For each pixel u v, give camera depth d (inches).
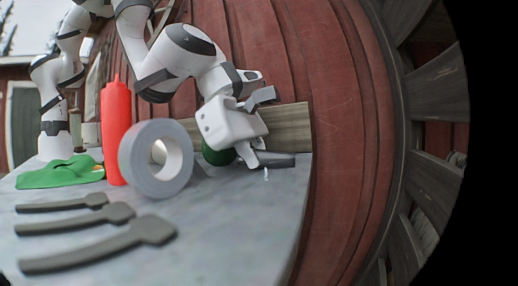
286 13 14.31
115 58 48.40
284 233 3.27
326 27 11.19
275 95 9.19
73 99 100.47
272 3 15.21
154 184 6.14
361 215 8.89
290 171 8.46
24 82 61.81
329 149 11.69
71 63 15.52
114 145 8.11
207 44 10.08
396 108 6.65
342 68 10.72
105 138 8.10
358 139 9.87
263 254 2.65
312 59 12.55
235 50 18.81
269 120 14.55
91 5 11.35
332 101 11.56
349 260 7.97
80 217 3.45
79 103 106.57
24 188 4.04
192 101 22.52
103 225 3.75
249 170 10.08
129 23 11.48
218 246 3.21
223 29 18.99
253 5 16.10
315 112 12.64
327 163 11.72
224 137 7.69
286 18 14.40
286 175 7.93
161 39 9.17
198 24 22.89
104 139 8.13
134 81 11.53
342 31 10.18
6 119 46.84
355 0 8.31
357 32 9.26
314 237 11.36
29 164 9.42
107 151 8.03
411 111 4.82
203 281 2.01
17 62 51.66
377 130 8.90
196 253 2.96
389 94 7.63
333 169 11.28
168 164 8.13
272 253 2.61
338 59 10.88
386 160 7.67
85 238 2.77
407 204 3.99
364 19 8.24
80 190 6.39
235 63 18.86
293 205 4.66
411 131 4.94
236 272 2.21
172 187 6.92
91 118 77.82
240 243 3.23
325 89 11.95
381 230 5.69
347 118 10.64
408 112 5.21
